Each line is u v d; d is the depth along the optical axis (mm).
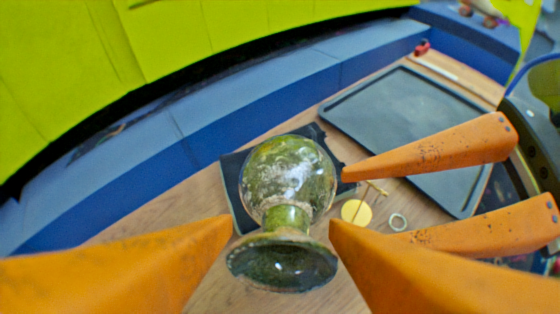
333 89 551
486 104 500
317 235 317
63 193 291
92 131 410
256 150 125
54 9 188
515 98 94
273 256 99
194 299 259
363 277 53
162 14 301
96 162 338
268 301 256
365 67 587
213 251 71
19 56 179
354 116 488
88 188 296
